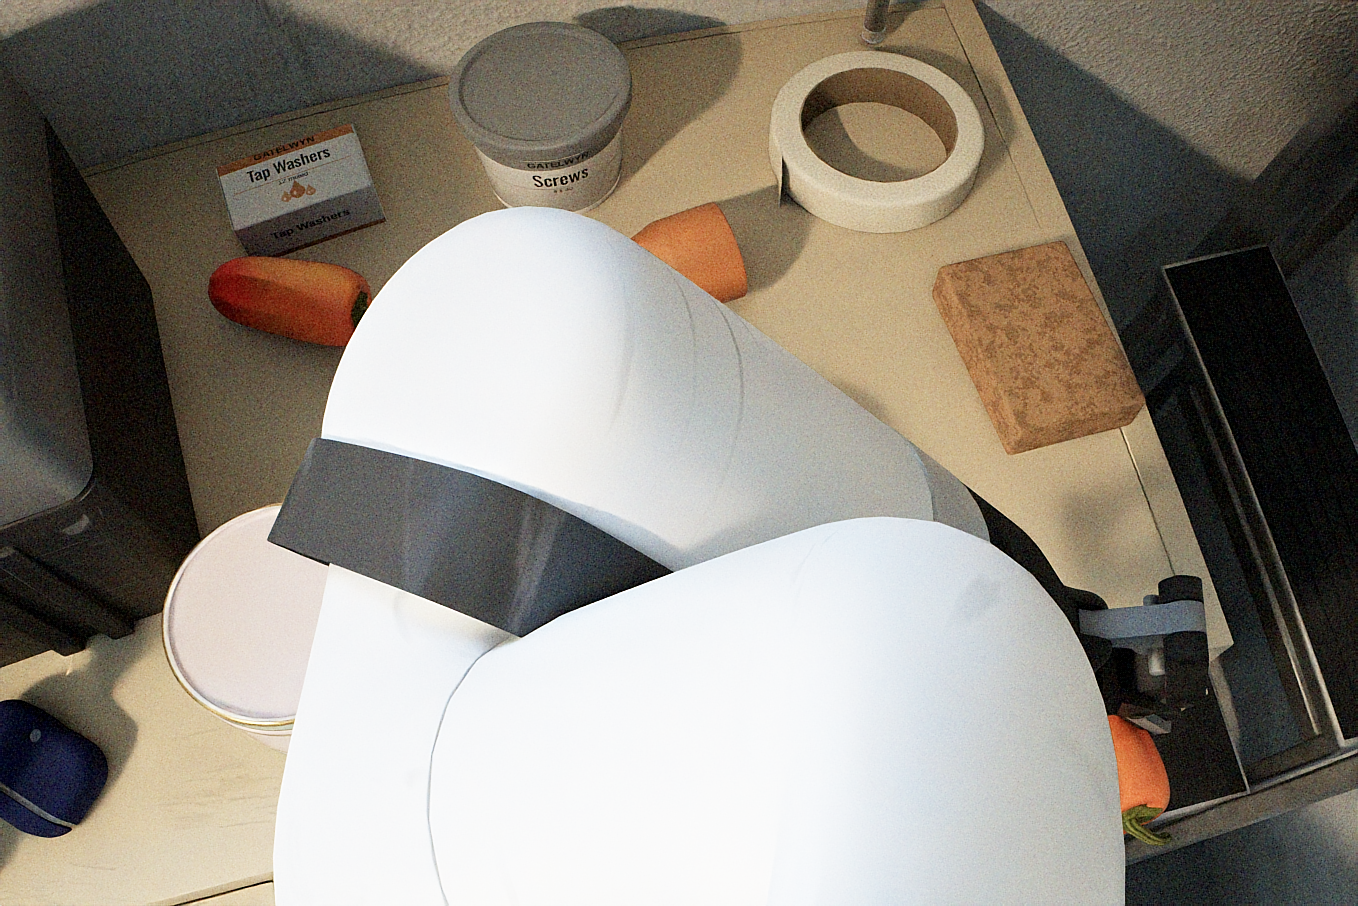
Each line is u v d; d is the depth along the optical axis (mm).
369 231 533
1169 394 923
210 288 496
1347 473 733
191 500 506
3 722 467
